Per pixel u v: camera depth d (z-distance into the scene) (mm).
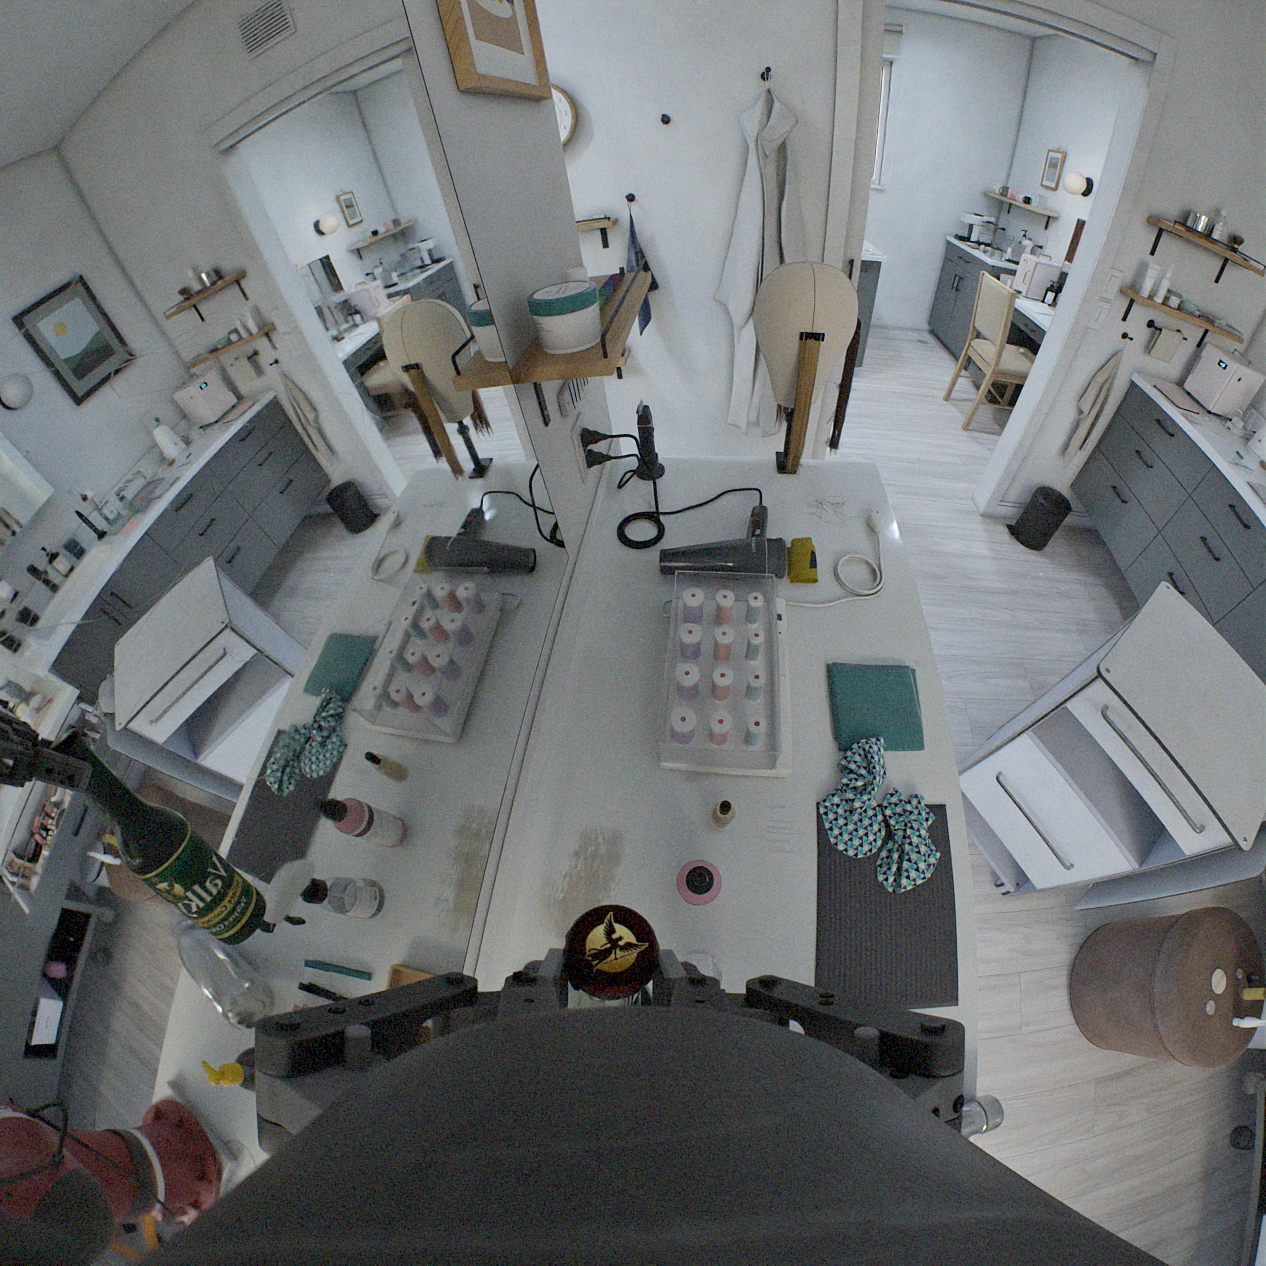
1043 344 1341
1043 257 2034
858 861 542
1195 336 954
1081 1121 646
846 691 676
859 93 808
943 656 1605
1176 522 1107
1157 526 1204
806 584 812
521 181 447
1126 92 492
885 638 728
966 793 1112
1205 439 914
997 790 988
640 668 755
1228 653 566
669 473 1041
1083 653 1506
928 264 2881
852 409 2635
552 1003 77
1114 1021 679
